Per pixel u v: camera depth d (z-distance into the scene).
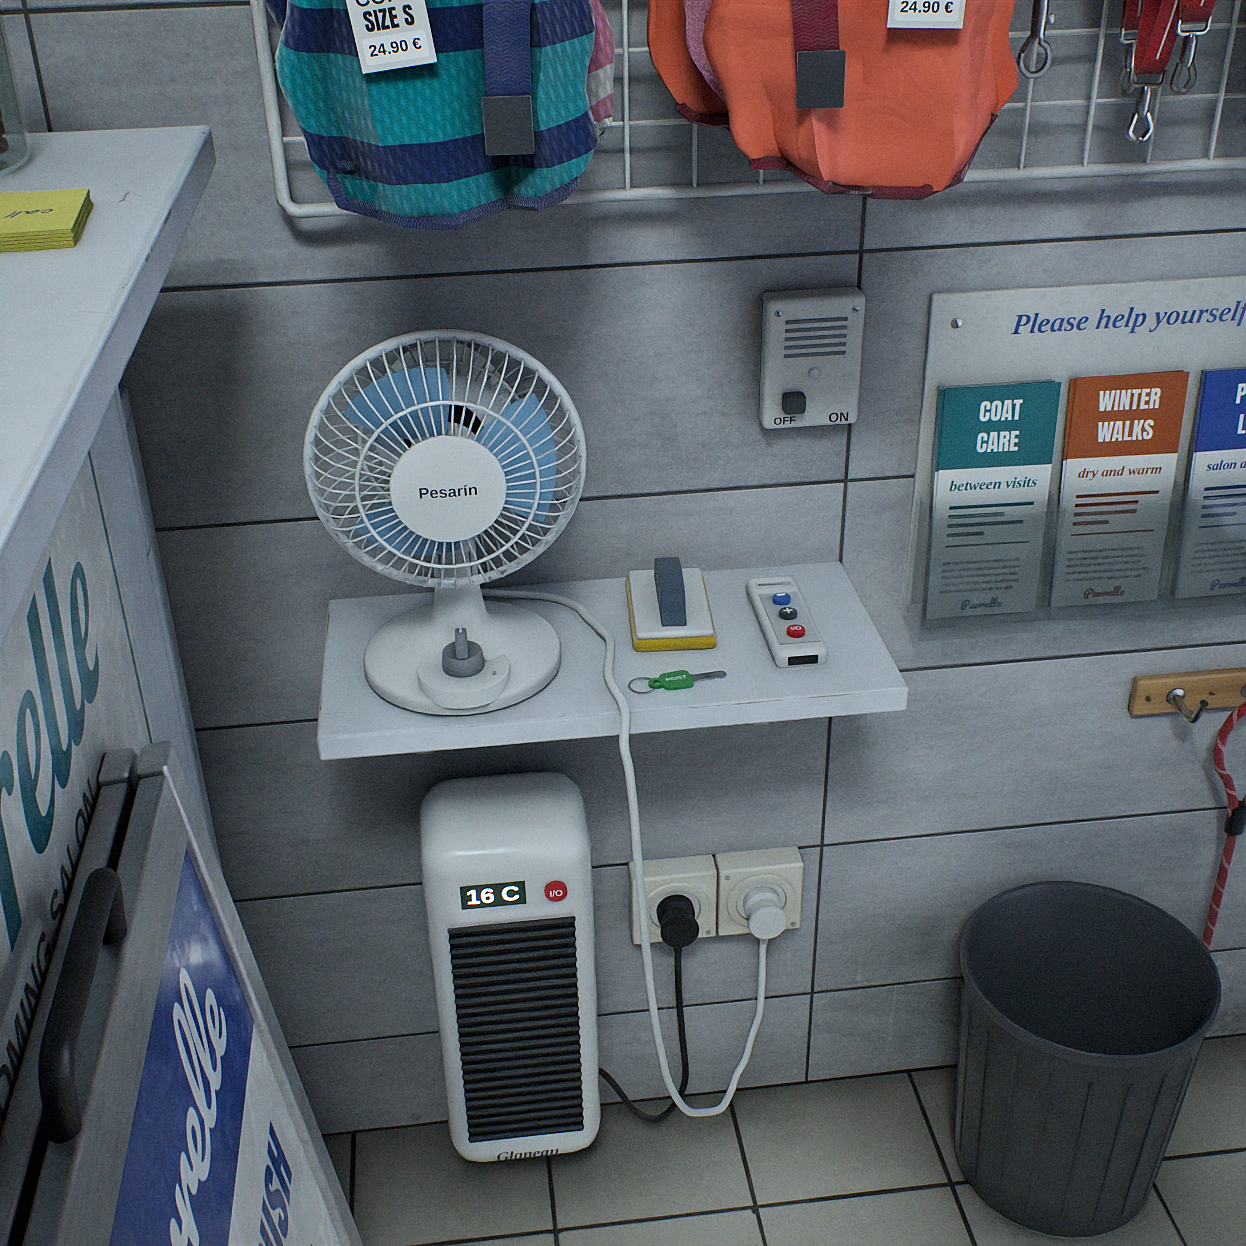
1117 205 1.189
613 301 1.178
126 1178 0.674
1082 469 1.282
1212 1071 1.662
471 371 0.995
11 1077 0.656
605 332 1.190
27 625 0.733
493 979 1.329
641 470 1.255
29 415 0.522
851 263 1.186
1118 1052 1.576
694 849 1.470
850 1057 1.646
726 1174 1.556
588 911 1.326
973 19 0.808
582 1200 1.532
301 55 0.797
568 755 1.394
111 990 0.694
